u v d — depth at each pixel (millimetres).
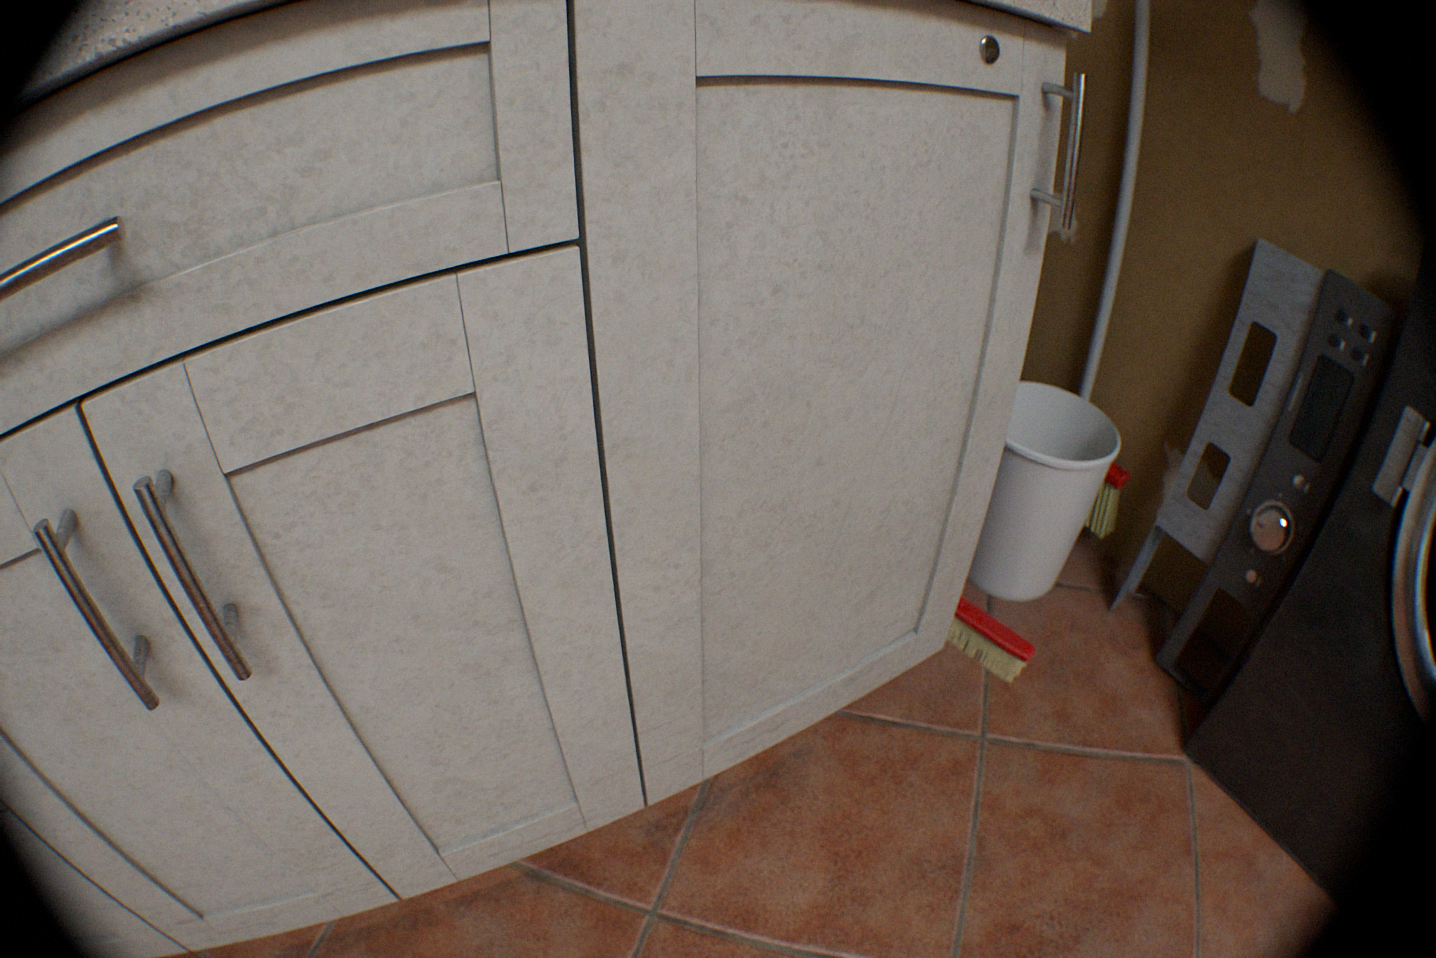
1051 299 1130
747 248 430
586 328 408
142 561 308
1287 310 670
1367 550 545
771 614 647
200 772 394
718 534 552
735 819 802
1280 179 641
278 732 418
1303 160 592
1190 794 737
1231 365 775
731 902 707
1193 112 730
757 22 339
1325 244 610
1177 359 924
